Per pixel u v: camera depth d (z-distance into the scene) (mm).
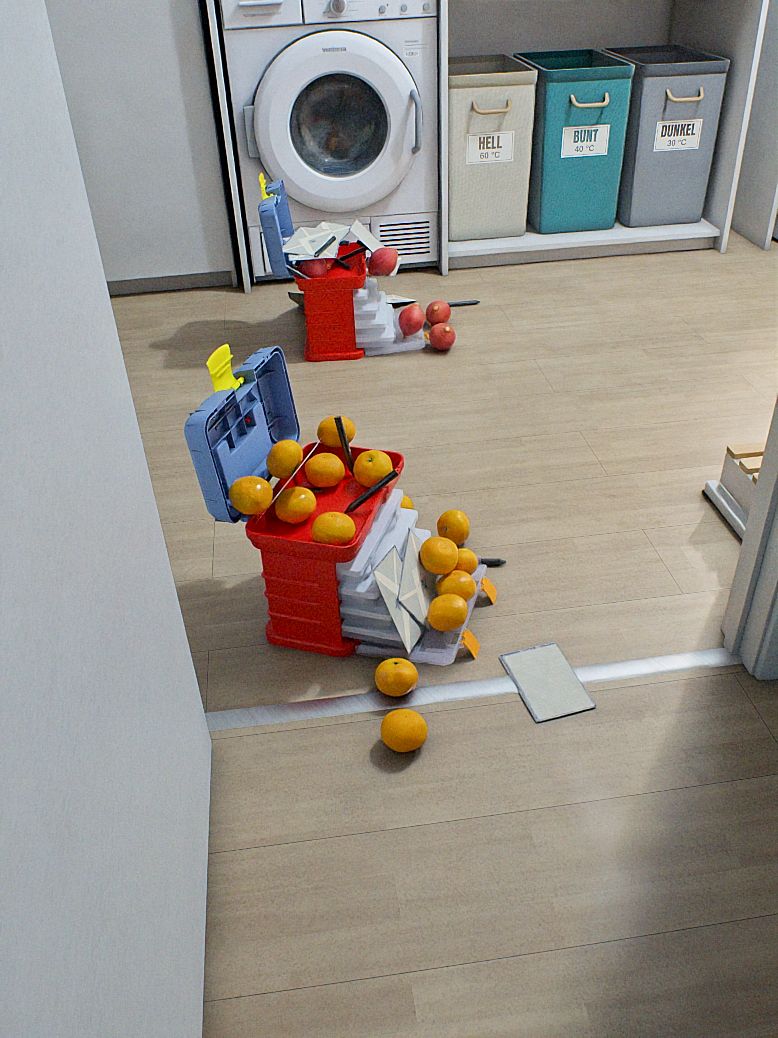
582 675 1358
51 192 694
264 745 1274
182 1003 854
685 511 1706
